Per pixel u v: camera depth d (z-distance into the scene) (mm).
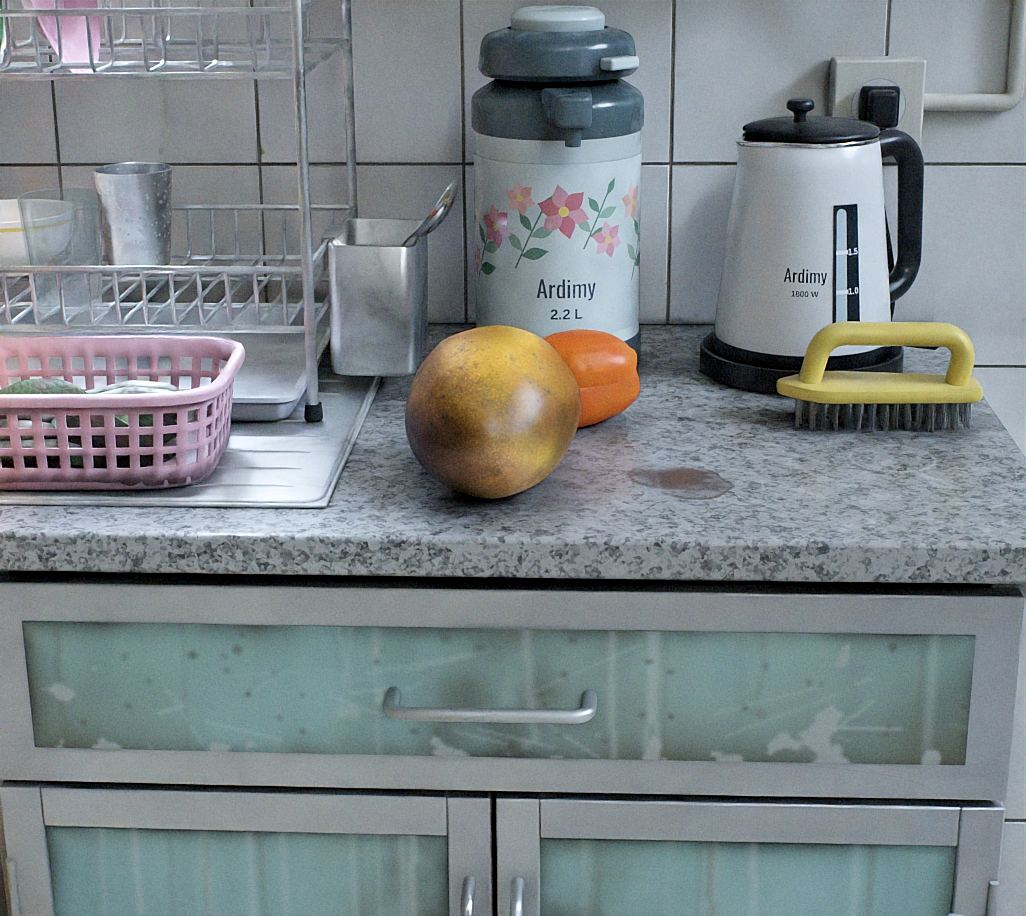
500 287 1583
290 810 1331
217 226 1784
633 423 1484
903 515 1272
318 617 1281
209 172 1767
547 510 1289
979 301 1764
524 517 1276
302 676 1295
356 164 1758
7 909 1396
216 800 1332
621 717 1290
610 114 1526
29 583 1286
